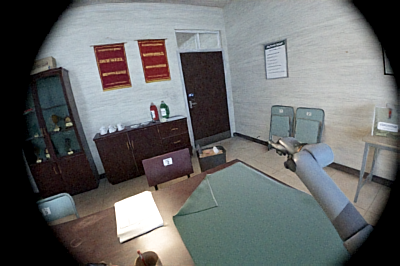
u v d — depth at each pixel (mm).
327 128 2201
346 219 314
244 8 2901
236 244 631
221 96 3811
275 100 2886
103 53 2532
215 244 643
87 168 2391
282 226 678
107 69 2611
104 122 2745
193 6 3108
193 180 1136
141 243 679
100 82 2606
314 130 2293
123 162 2579
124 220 805
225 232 696
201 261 577
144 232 735
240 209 818
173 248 645
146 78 2949
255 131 3547
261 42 2808
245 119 3738
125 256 616
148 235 721
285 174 2310
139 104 2982
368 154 1789
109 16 2463
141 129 2623
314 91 2238
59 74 2002
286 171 2378
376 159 1709
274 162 2680
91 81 2535
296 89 2479
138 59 2832
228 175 1137
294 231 642
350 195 1673
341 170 2135
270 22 2531
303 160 448
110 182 2525
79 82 2448
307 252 540
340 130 2048
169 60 3101
